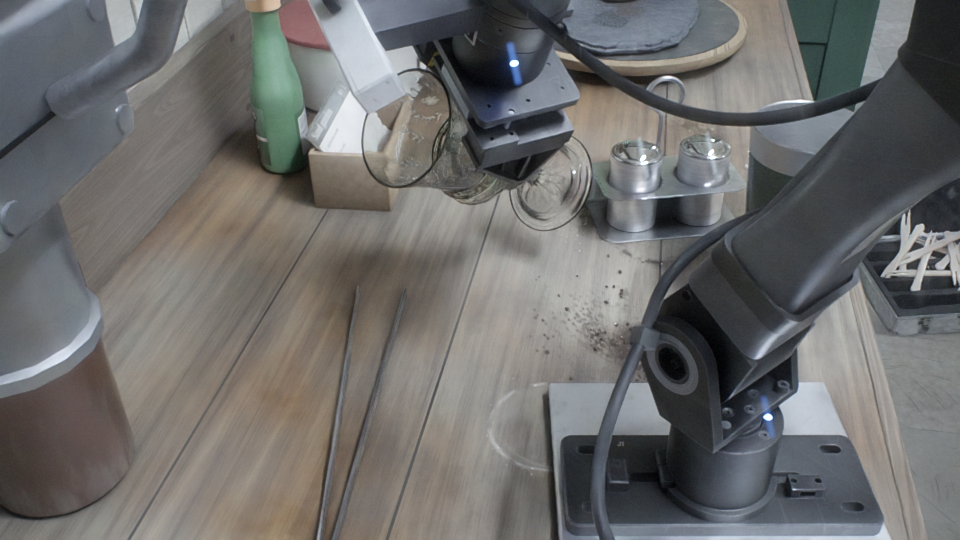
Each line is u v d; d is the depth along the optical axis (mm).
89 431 557
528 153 600
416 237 835
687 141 816
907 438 1840
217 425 642
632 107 1051
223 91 988
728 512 536
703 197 820
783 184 666
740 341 465
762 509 542
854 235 390
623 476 558
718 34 1133
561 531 548
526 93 577
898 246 2287
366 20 501
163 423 644
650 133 997
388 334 722
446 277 783
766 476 532
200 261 809
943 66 327
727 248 447
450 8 519
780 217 415
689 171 812
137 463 614
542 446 621
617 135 994
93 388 552
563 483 567
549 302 752
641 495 557
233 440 630
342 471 606
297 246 826
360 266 799
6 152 180
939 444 1825
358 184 859
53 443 542
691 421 502
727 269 451
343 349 708
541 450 618
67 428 543
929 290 2143
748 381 494
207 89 951
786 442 590
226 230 850
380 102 504
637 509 548
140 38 177
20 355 221
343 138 890
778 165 661
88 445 560
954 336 2099
